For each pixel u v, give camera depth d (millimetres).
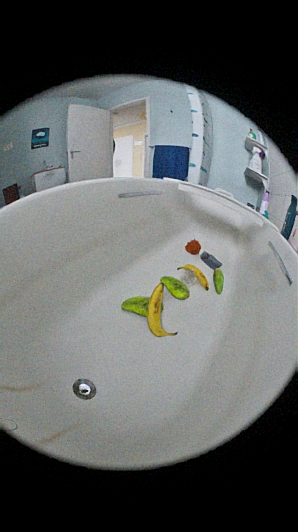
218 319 388
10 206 160
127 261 551
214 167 717
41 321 331
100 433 120
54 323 369
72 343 345
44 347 315
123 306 424
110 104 596
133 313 434
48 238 263
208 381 192
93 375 275
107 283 504
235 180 634
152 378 269
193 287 516
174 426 104
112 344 352
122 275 552
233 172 593
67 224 284
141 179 385
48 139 851
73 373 272
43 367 265
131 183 362
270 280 185
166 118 558
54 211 242
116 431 131
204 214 773
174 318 414
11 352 220
